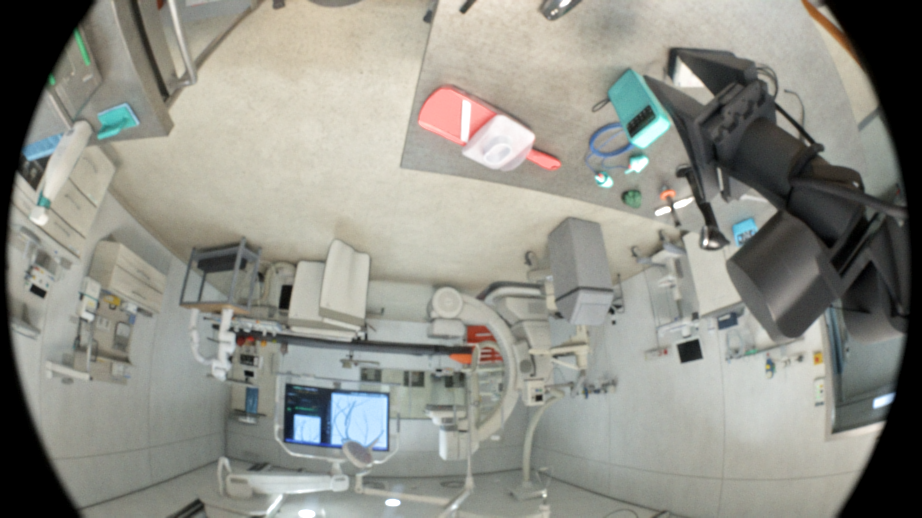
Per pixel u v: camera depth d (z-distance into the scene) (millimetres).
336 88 1299
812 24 131
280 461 4287
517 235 2780
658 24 268
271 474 2591
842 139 288
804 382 1289
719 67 157
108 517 745
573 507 3081
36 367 603
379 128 1585
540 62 362
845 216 78
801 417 1219
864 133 733
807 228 99
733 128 147
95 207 1116
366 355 5437
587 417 4071
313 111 1418
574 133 489
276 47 1013
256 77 1140
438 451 5122
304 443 3153
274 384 4774
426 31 1051
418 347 3472
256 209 2259
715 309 2061
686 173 532
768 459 1388
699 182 218
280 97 1291
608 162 552
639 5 251
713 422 2118
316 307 3101
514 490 3807
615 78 370
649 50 311
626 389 3440
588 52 336
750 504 1350
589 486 3620
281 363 4945
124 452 1504
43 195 214
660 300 3131
